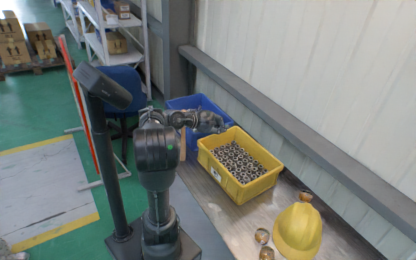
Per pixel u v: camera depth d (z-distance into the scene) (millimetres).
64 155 2581
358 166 1335
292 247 1157
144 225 902
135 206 2190
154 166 630
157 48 3355
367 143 1314
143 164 614
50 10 6389
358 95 1285
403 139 1165
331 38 1328
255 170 1471
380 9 1106
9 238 1884
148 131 632
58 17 6012
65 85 3641
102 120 768
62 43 2214
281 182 1496
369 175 1289
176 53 2490
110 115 2353
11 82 3578
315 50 1426
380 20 1117
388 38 1110
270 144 1965
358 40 1206
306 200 1382
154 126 705
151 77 3813
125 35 4381
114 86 687
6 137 2711
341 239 1237
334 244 1214
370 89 1230
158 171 656
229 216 1287
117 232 1097
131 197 2259
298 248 1147
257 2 1692
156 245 972
